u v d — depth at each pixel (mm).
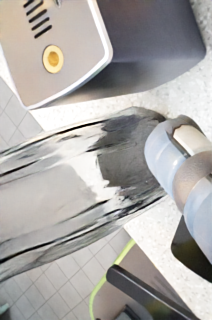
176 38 241
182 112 299
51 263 1736
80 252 1627
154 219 332
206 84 284
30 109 213
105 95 250
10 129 1703
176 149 101
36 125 1615
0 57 391
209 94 285
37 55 202
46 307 1815
